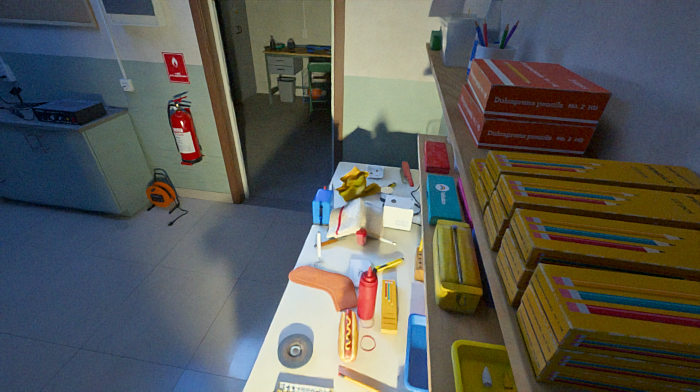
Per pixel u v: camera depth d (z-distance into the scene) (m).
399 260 1.166
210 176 2.638
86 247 2.247
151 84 2.259
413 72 1.925
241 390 1.484
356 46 1.897
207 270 2.100
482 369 0.475
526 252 0.214
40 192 2.460
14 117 2.161
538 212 0.238
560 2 0.615
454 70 0.927
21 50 2.279
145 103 2.353
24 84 2.436
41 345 1.637
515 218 0.240
